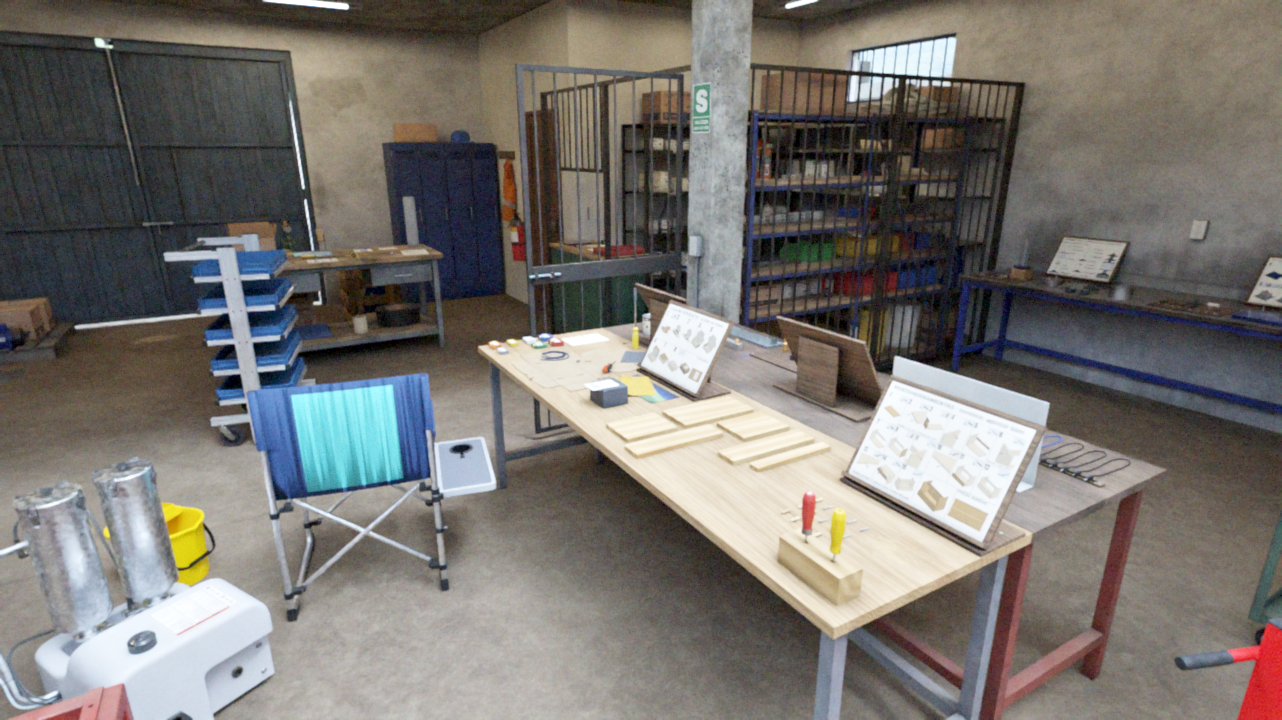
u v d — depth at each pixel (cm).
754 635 247.8
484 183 785.9
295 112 719.1
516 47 690.9
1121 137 472.4
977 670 182.9
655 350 292.0
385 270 566.3
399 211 746.2
